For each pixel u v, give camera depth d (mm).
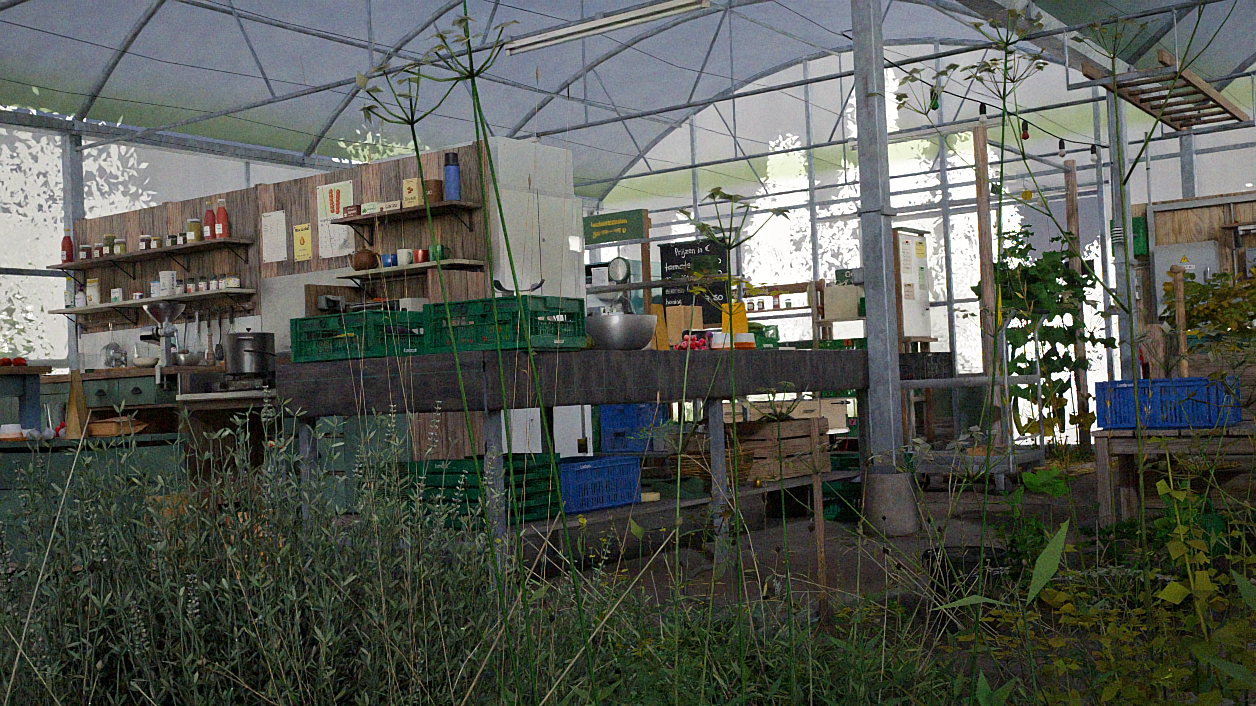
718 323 10617
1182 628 948
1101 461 4503
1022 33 706
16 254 14613
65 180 9101
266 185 7796
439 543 1423
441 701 1240
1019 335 8002
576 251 7390
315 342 4297
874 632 3322
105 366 8746
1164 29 8677
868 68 5539
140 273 8534
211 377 7506
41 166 13081
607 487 4421
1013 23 7284
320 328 4157
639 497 4556
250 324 7868
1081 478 7839
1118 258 8819
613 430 8923
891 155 12016
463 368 3712
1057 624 3326
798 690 1294
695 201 13214
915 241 11442
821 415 9821
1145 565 908
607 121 8892
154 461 5177
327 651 1279
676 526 753
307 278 7577
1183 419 4367
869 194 5534
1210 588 477
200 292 7811
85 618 1278
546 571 4777
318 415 4074
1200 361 5417
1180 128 8626
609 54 11360
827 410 9902
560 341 3906
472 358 3694
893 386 5497
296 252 7636
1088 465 8140
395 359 3873
